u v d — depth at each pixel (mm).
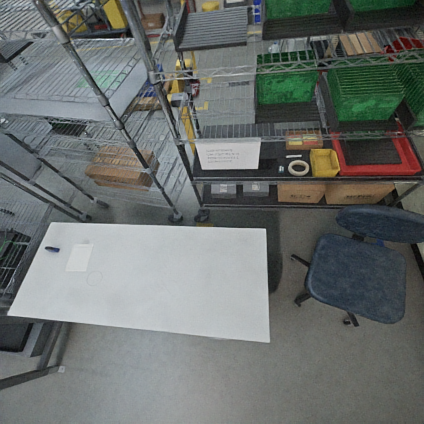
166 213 2039
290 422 1253
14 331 1451
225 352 1456
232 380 1379
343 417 1236
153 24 3675
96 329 1625
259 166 1315
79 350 1571
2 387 1172
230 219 1927
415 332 1381
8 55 1086
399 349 1350
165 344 1522
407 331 1389
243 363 1414
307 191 1469
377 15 723
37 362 1567
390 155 1259
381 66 917
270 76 939
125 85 1069
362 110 892
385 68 905
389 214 972
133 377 1452
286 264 1682
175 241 1107
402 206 1727
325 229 1777
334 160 1250
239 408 1310
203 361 1447
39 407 1436
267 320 887
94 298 1018
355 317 1370
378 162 1246
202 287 982
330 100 958
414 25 697
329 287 1155
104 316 974
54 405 1431
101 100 848
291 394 1311
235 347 1462
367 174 1224
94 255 1125
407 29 1364
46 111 1045
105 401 1408
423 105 823
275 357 1409
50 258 1149
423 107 830
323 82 1049
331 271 1192
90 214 2142
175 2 3573
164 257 1073
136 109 2831
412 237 1054
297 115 996
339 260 1214
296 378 1345
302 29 737
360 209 1028
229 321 903
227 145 1043
